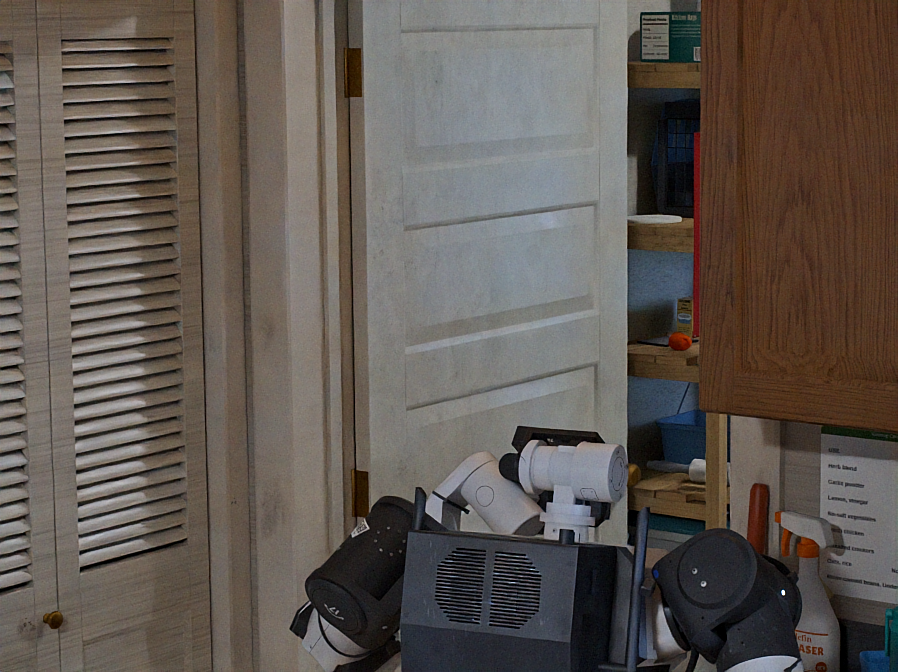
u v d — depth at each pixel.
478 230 4.416
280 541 4.110
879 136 2.958
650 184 5.210
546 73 4.558
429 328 4.307
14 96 3.711
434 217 4.288
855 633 3.408
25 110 3.730
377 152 4.133
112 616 3.980
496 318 4.486
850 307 3.014
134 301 3.982
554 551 2.360
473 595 2.518
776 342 3.089
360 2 4.069
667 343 5.061
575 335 4.713
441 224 4.314
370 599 2.565
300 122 4.017
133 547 4.016
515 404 4.558
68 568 3.887
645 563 2.462
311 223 4.062
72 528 3.887
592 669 2.406
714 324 3.143
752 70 3.065
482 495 2.875
